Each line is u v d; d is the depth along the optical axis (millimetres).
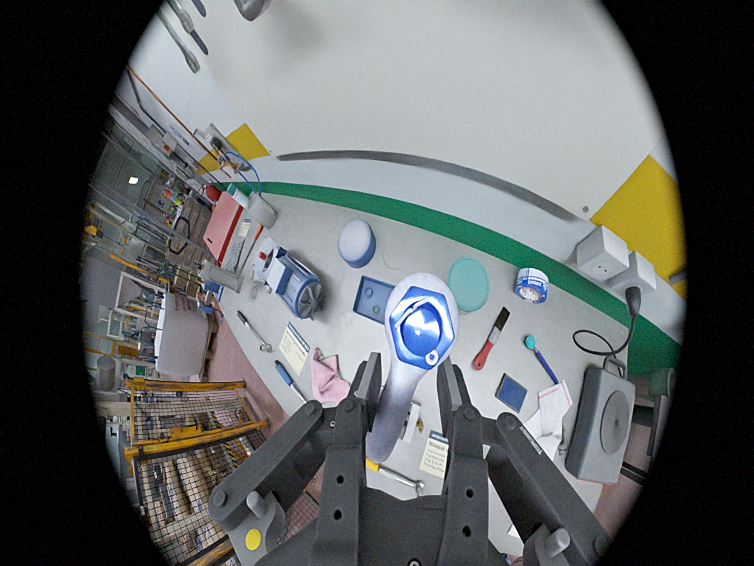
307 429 57
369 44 158
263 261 543
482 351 395
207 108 348
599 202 133
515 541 210
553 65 79
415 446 388
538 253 334
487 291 363
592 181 125
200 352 1849
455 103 184
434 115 215
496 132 184
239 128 428
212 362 2021
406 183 407
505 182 257
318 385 451
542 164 171
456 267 401
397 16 120
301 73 216
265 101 286
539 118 131
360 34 148
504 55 105
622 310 218
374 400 89
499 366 380
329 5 119
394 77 189
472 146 225
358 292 525
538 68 92
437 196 392
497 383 371
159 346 1185
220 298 819
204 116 390
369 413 77
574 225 210
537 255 341
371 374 90
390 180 424
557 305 358
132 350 1885
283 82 237
